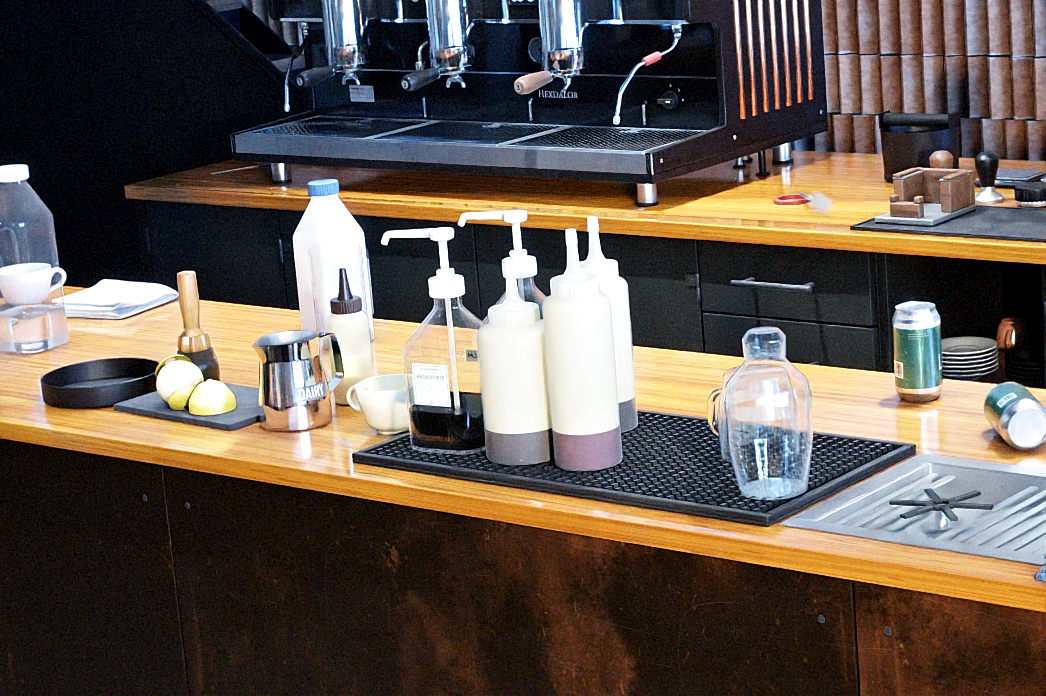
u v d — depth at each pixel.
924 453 2.940
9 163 7.177
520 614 2.958
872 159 5.221
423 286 5.210
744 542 2.687
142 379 3.489
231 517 3.239
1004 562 2.549
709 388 3.305
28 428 3.411
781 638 2.723
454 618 3.028
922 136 4.877
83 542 3.441
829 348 4.610
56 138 7.024
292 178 5.592
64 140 7.005
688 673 2.817
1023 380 4.506
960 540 2.658
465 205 5.093
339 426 3.272
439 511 3.003
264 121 6.497
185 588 3.328
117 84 6.817
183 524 3.301
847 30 8.035
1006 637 2.543
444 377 3.029
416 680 3.093
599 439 2.928
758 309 4.690
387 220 5.232
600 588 2.870
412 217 5.158
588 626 2.895
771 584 2.715
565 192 5.143
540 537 2.910
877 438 3.016
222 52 6.537
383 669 3.125
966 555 2.579
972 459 2.902
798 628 2.706
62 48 6.924
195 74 6.618
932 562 2.567
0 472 3.521
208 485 3.253
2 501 3.533
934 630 2.596
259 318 3.941
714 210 4.823
